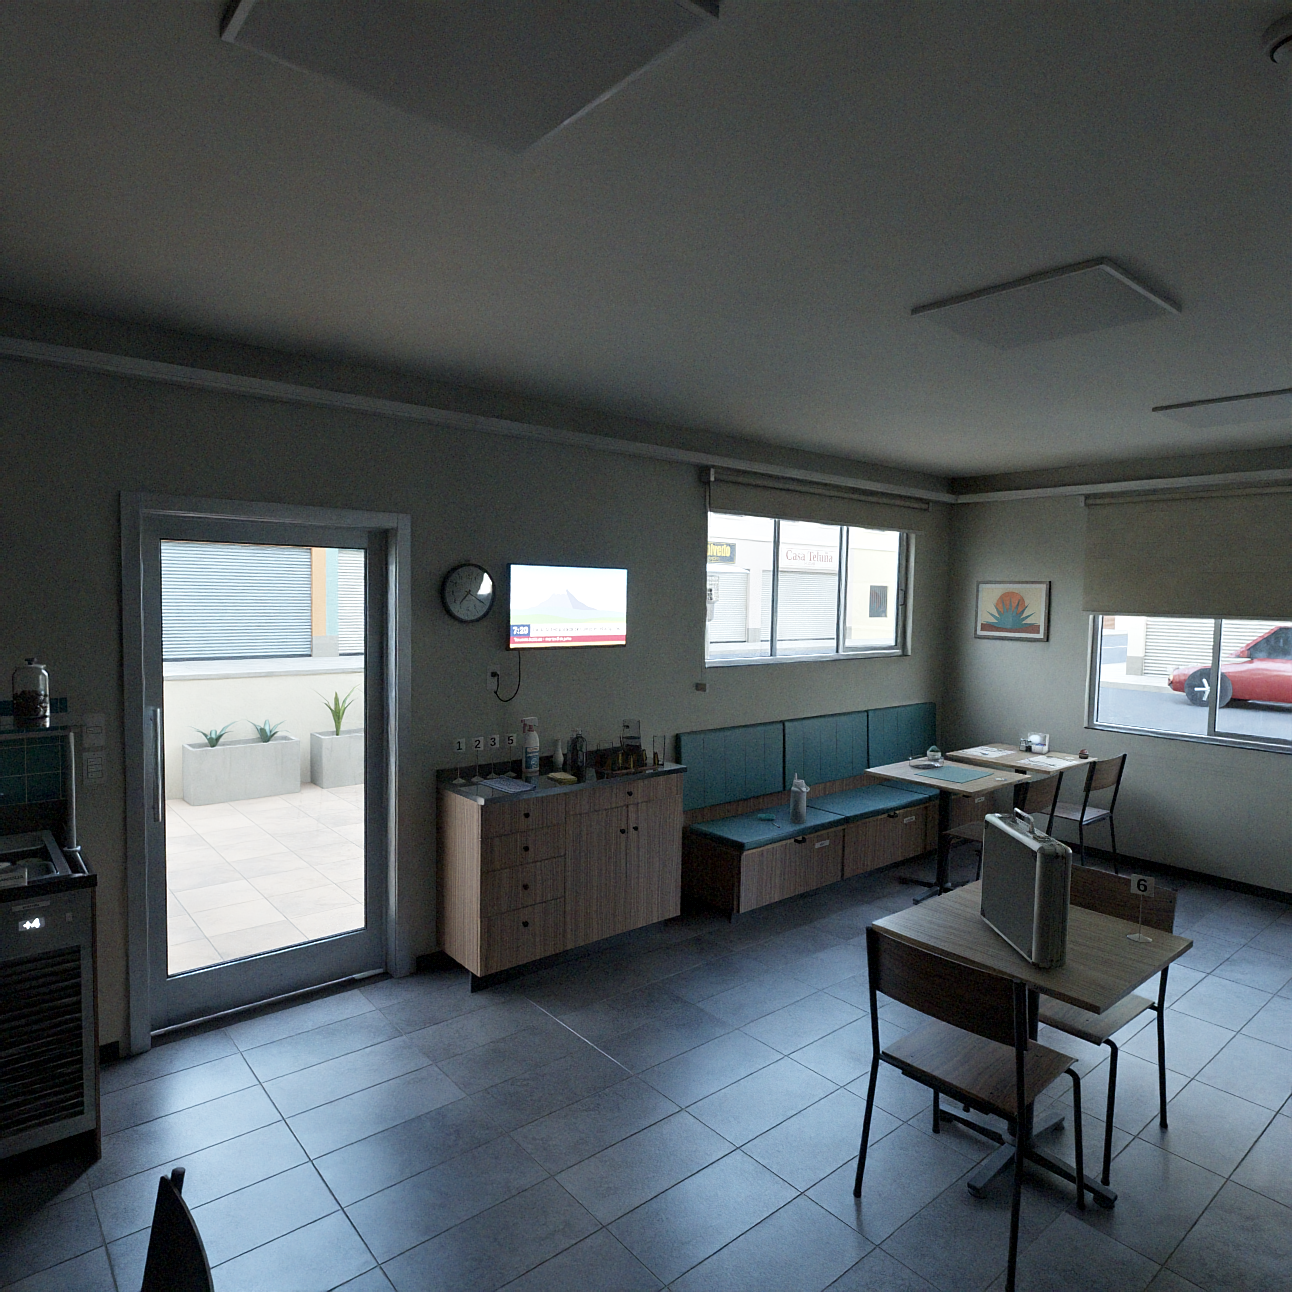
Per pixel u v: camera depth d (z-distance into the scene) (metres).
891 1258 2.307
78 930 2.568
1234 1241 2.393
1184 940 2.637
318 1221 2.401
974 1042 2.583
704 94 1.611
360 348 3.374
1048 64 1.501
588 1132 2.819
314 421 3.527
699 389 3.943
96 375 3.030
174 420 3.196
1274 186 1.923
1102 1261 2.311
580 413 4.386
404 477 3.794
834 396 4.030
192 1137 2.754
